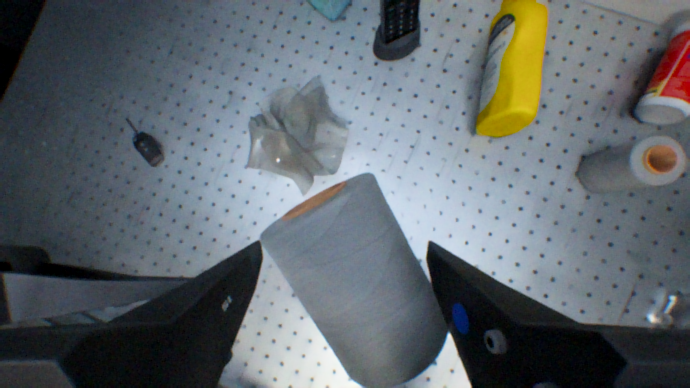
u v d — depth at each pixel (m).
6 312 0.086
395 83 0.420
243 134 0.439
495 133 0.384
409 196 0.409
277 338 0.416
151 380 0.065
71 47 0.478
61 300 0.092
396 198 0.410
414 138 0.413
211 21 0.455
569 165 0.390
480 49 0.410
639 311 0.371
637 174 0.306
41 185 0.469
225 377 0.421
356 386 0.401
